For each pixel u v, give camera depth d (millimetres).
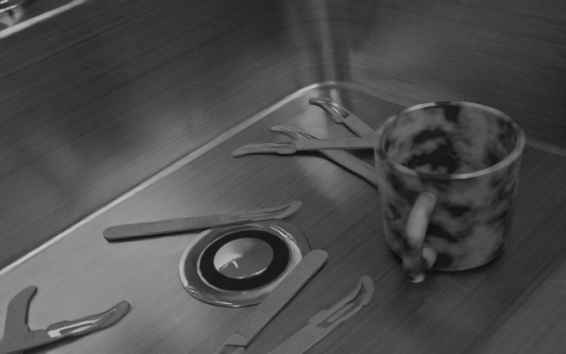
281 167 511
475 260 389
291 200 477
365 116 551
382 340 367
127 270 443
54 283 444
